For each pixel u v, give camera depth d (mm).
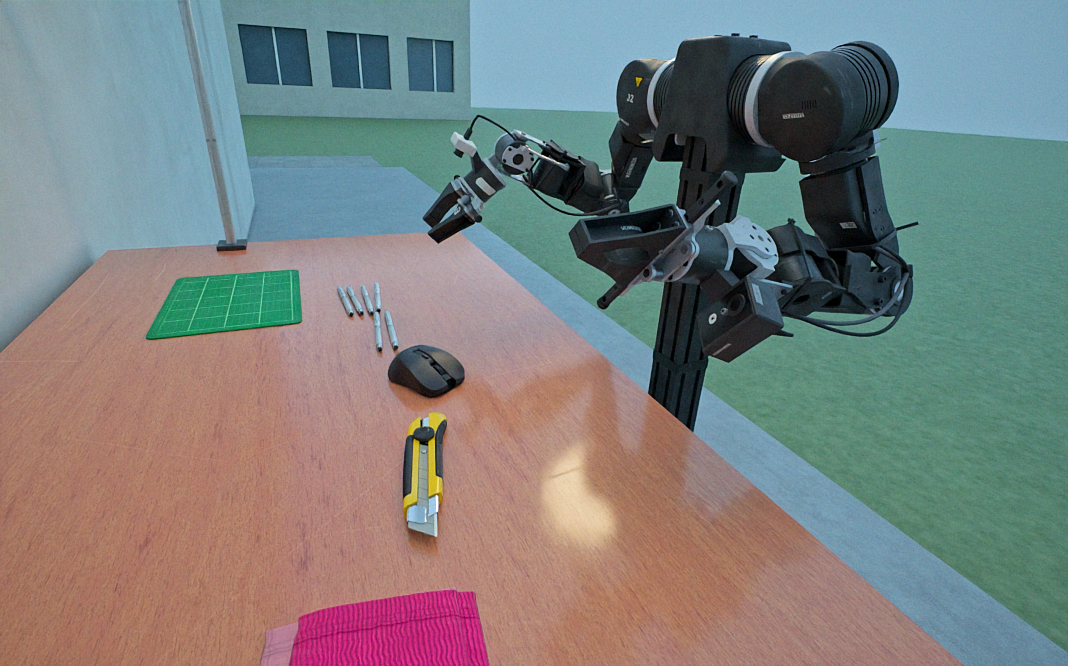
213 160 1169
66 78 1185
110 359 741
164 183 1916
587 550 466
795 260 544
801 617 414
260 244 1292
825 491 1770
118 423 606
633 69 791
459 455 579
